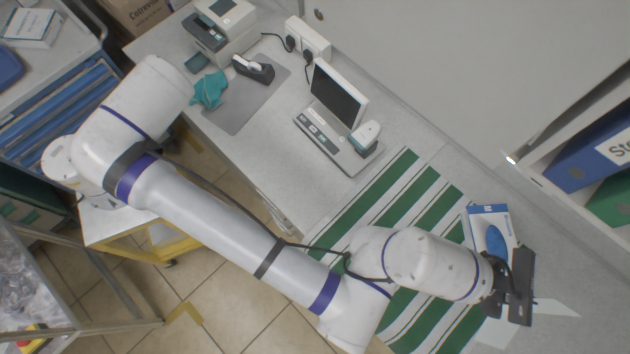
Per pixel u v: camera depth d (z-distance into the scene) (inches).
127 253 59.51
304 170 48.16
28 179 71.61
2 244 50.65
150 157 25.61
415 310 41.26
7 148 54.88
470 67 20.59
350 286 25.77
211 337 73.47
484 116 22.51
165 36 57.18
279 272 24.99
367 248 26.92
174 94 27.38
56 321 46.72
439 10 19.43
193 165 87.46
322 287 25.10
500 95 20.37
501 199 46.00
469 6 17.89
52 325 46.56
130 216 51.69
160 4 61.99
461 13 18.52
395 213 45.56
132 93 25.90
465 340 40.05
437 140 49.28
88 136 24.75
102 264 70.91
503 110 20.98
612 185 22.60
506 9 16.54
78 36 54.38
